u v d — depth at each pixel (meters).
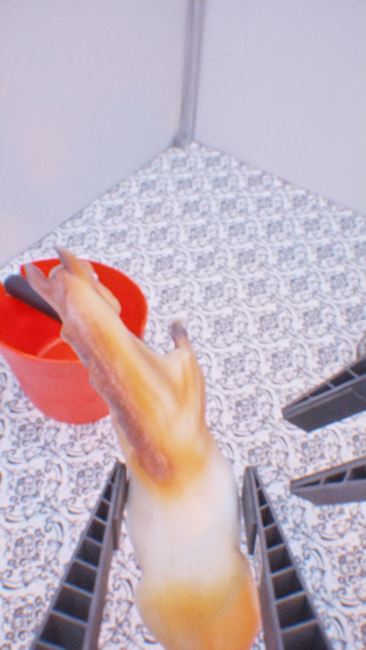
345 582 0.458
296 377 0.597
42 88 0.586
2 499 0.489
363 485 0.167
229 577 0.195
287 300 0.673
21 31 0.524
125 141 0.770
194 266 0.704
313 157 0.784
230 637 0.198
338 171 0.773
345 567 0.466
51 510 0.485
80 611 0.163
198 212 0.778
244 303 0.666
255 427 0.553
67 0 0.552
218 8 0.724
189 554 0.196
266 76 0.746
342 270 0.715
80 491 0.498
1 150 0.582
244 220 0.772
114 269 0.535
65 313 0.172
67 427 0.541
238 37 0.734
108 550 0.181
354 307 0.672
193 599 0.192
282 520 0.491
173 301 0.661
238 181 0.834
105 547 0.176
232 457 0.530
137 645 0.419
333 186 0.795
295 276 0.702
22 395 0.562
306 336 0.637
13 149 0.596
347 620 0.438
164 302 0.659
